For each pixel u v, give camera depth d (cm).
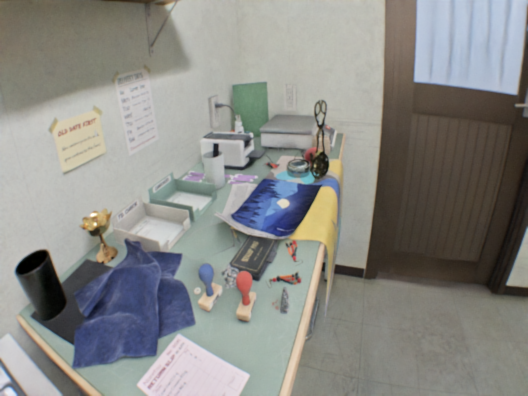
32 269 43.5
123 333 39.8
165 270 55.8
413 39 112.2
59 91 52.2
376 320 133.5
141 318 43.5
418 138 128.7
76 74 56.0
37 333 40.0
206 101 116.4
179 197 85.0
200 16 104.2
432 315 128.6
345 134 135.1
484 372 93.8
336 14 117.8
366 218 148.7
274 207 76.0
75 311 44.9
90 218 59.4
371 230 148.6
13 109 42.1
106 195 69.3
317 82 133.4
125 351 37.0
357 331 129.7
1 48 37.7
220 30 121.1
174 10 88.3
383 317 134.4
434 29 107.7
